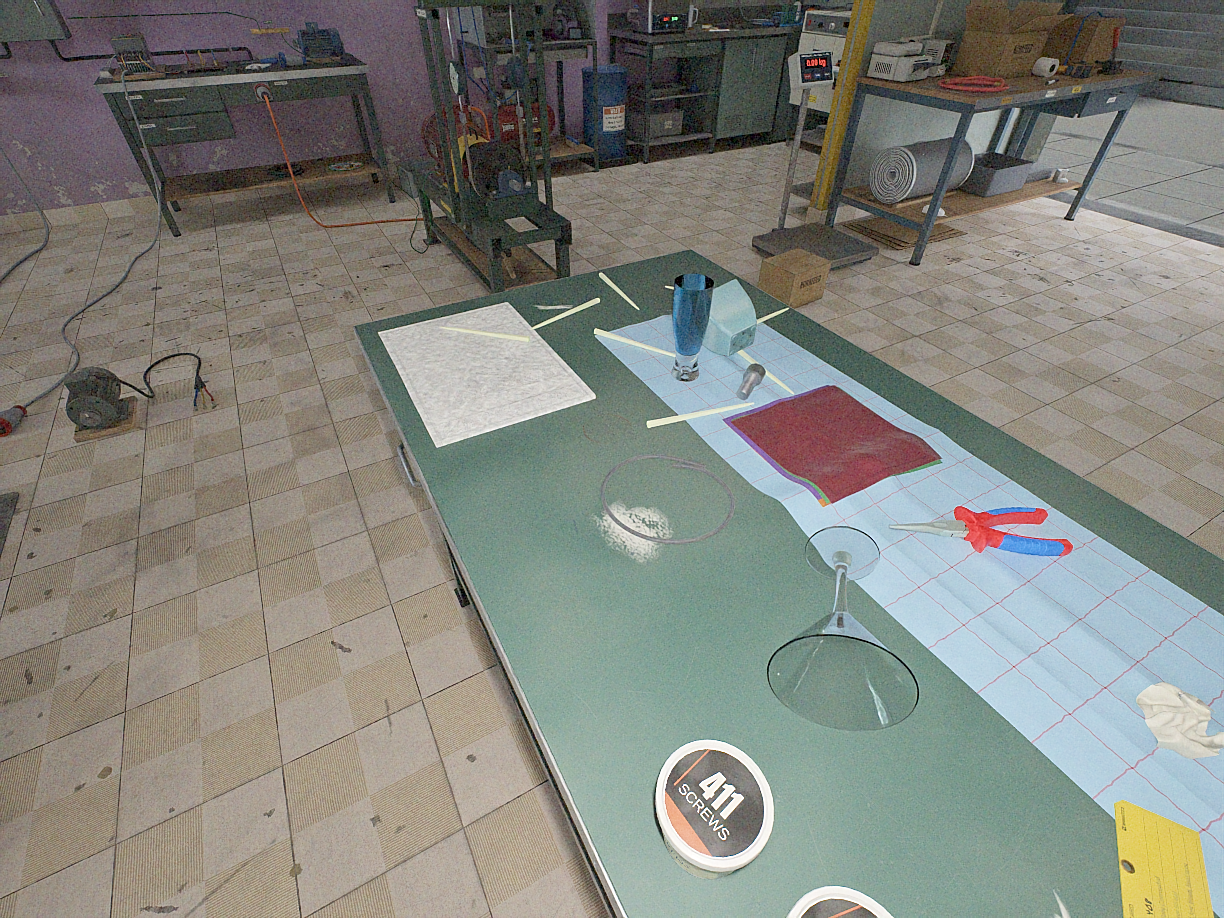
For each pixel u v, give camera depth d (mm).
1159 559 657
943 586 627
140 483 1921
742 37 4557
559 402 881
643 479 758
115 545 1721
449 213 2864
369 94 3634
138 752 1276
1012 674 552
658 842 450
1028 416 2187
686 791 419
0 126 3367
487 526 697
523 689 543
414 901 1075
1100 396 2284
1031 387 2332
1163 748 498
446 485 750
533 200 2595
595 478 760
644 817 463
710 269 1257
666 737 510
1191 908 416
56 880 1100
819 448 796
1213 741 487
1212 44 3127
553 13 4023
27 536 1748
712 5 4904
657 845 448
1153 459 2002
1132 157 4907
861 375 942
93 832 1160
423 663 1434
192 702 1361
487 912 1062
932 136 3709
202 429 2138
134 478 1940
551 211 2669
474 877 1102
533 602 615
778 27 4694
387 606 1559
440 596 1583
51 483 1922
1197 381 2362
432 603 1566
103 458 2017
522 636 585
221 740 1295
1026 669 555
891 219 3274
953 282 3070
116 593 1592
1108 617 599
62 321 2765
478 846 1141
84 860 1124
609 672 556
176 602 1570
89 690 1383
